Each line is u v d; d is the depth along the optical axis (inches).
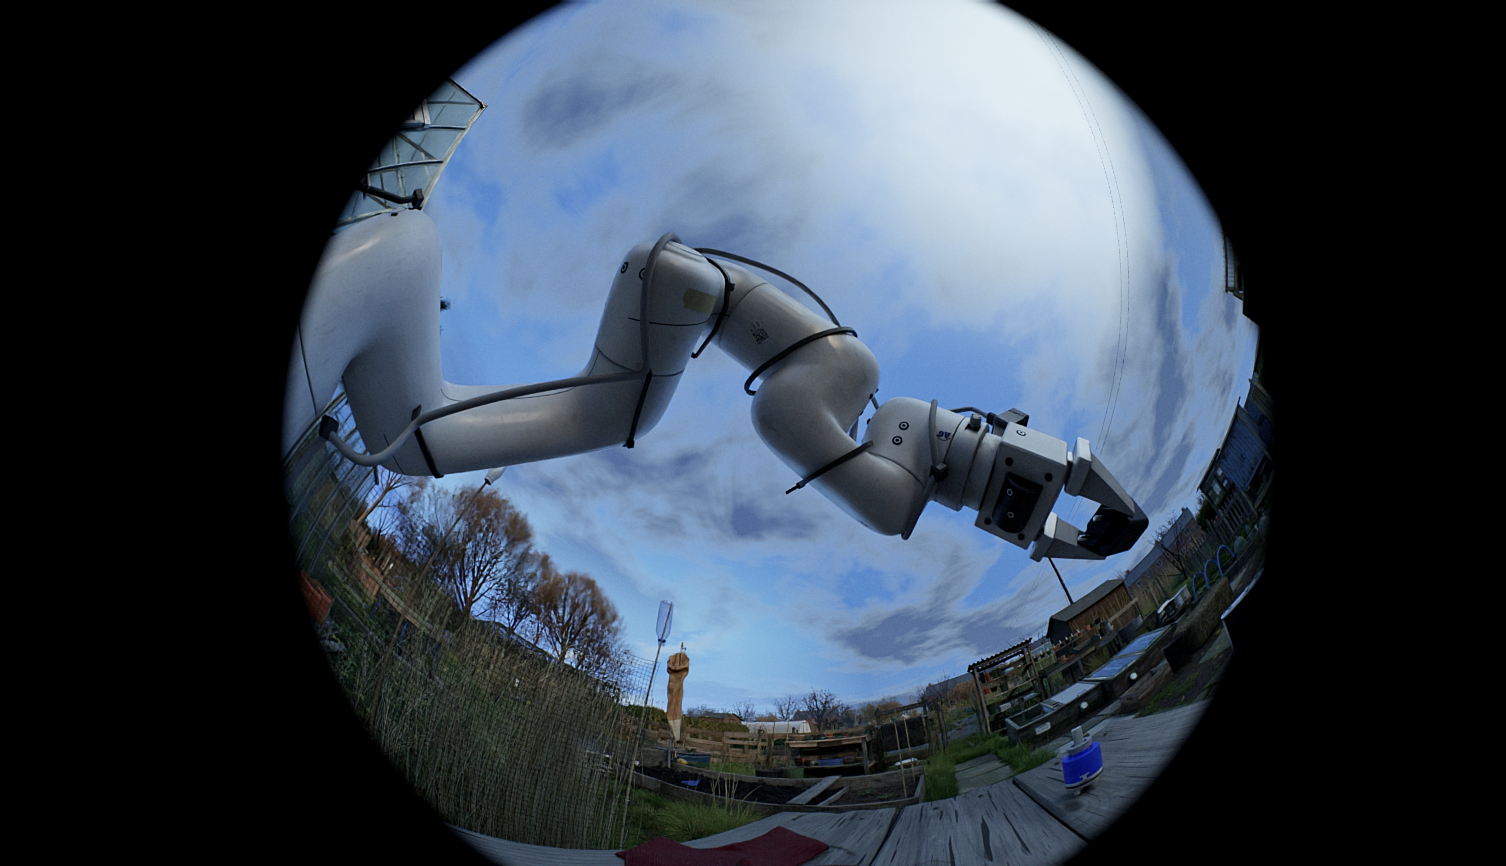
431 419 3.47
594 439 8.05
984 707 128.13
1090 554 5.44
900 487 8.18
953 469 7.73
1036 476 6.20
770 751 162.96
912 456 8.48
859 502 8.45
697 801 54.13
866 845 4.25
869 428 9.98
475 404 4.22
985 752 80.95
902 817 6.31
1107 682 50.51
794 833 5.49
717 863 3.01
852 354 8.88
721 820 41.50
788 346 8.87
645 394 7.93
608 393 7.77
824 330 8.85
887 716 1378.00
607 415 8.05
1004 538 7.67
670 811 43.83
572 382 5.86
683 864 2.61
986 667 160.20
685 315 7.01
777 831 5.74
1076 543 5.87
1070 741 35.78
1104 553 4.95
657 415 9.31
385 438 2.58
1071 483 5.42
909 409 9.26
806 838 5.00
